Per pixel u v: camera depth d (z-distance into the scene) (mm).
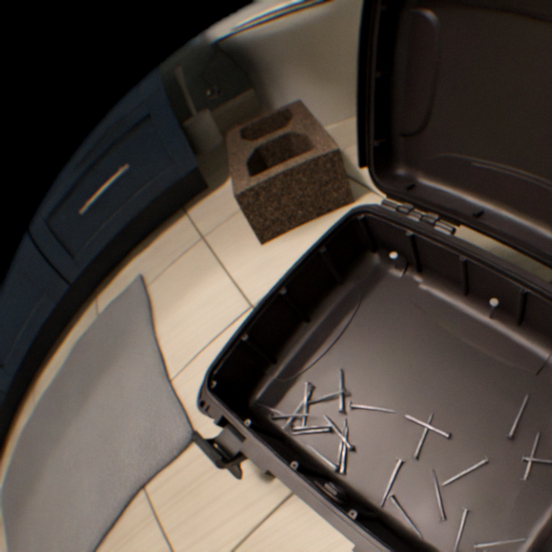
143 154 354
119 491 395
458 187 374
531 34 186
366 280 472
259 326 385
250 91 646
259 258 522
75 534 370
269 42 321
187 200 581
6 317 238
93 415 430
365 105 291
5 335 262
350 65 499
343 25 339
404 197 382
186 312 492
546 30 177
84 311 505
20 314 293
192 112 520
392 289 467
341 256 431
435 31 208
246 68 467
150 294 507
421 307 457
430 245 393
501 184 343
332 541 404
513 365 438
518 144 299
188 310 493
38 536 359
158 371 448
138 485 400
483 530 404
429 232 381
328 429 421
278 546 399
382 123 318
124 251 530
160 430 422
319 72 475
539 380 436
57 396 436
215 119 647
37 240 223
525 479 401
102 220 385
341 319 458
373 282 471
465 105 283
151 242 554
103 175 300
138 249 551
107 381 448
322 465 421
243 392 423
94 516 380
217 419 346
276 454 340
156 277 520
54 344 483
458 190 376
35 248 232
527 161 310
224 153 653
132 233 516
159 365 450
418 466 419
